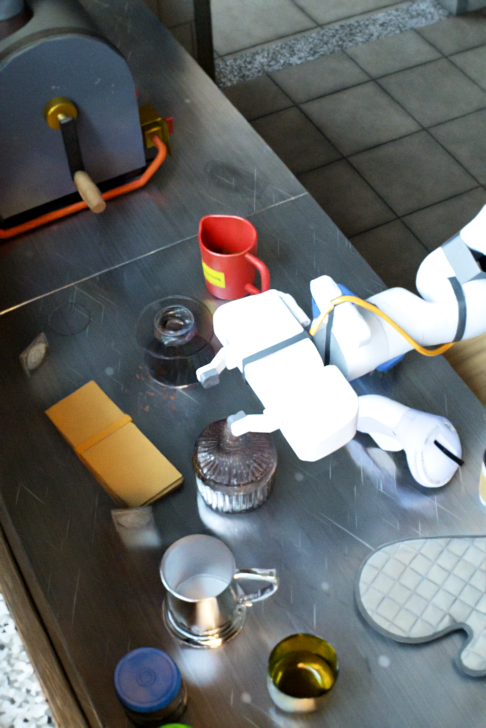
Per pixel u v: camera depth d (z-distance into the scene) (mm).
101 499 1217
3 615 672
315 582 1137
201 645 1084
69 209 1519
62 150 1444
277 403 952
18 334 1385
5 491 1228
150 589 1140
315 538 1173
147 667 976
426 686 1052
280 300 1033
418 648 1080
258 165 1584
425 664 1068
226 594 1021
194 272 1445
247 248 1406
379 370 1304
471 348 1545
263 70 3174
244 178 1566
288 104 3056
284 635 1098
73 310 1409
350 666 1071
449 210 2739
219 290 1394
